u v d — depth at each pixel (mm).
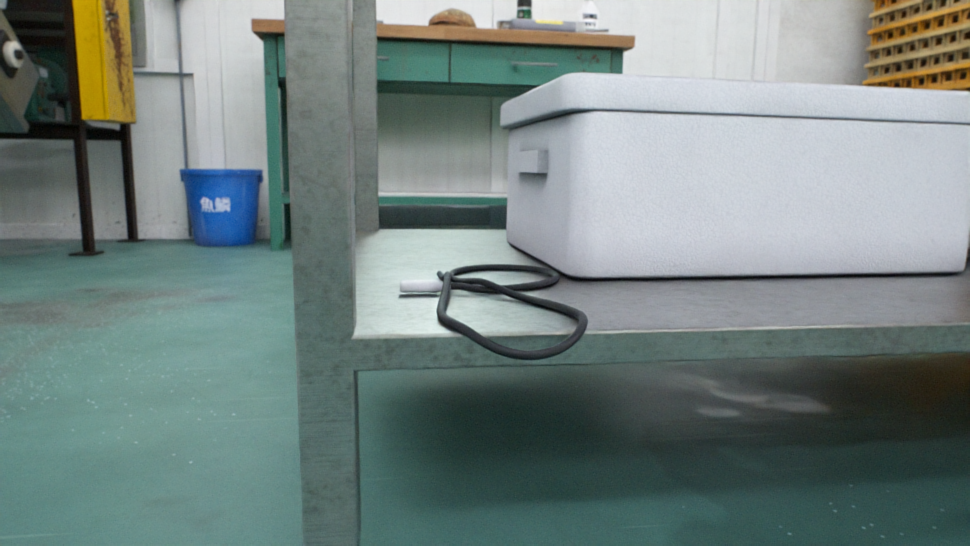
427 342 435
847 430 792
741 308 530
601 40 2369
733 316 500
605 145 625
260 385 923
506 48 2355
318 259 415
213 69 2606
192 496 611
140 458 687
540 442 746
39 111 2111
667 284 636
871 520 586
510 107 850
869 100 667
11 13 2269
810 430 791
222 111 2639
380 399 876
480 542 545
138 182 2656
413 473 666
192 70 2595
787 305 544
